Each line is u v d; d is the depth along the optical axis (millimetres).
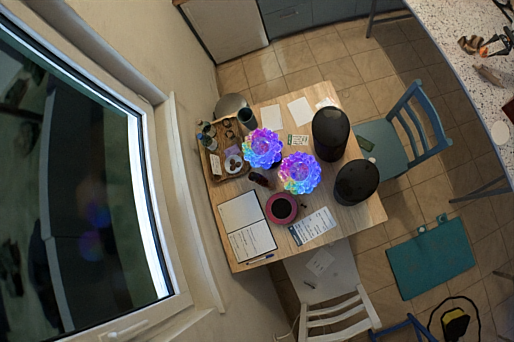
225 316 864
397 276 1700
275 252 1100
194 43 1714
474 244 1765
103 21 602
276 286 1722
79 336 302
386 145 1514
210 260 911
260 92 2140
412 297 1653
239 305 1032
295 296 1721
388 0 2124
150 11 1005
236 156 1187
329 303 1701
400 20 2328
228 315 891
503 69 1240
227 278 1044
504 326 1556
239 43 2047
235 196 1168
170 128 1030
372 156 1499
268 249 1093
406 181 1915
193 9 1503
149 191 856
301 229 1123
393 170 1475
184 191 956
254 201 1149
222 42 1950
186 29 1580
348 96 2107
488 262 1719
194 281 865
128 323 463
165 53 1126
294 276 1338
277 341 1231
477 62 1250
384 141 1521
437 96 2095
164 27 1168
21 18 292
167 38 1189
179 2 1380
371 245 1803
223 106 1676
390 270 1750
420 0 1378
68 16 447
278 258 1093
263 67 2207
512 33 999
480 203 1847
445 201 1864
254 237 1108
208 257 905
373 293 1710
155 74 969
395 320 1647
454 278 1706
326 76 2162
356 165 932
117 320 434
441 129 1099
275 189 1172
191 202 946
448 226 1776
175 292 762
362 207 1141
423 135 1261
